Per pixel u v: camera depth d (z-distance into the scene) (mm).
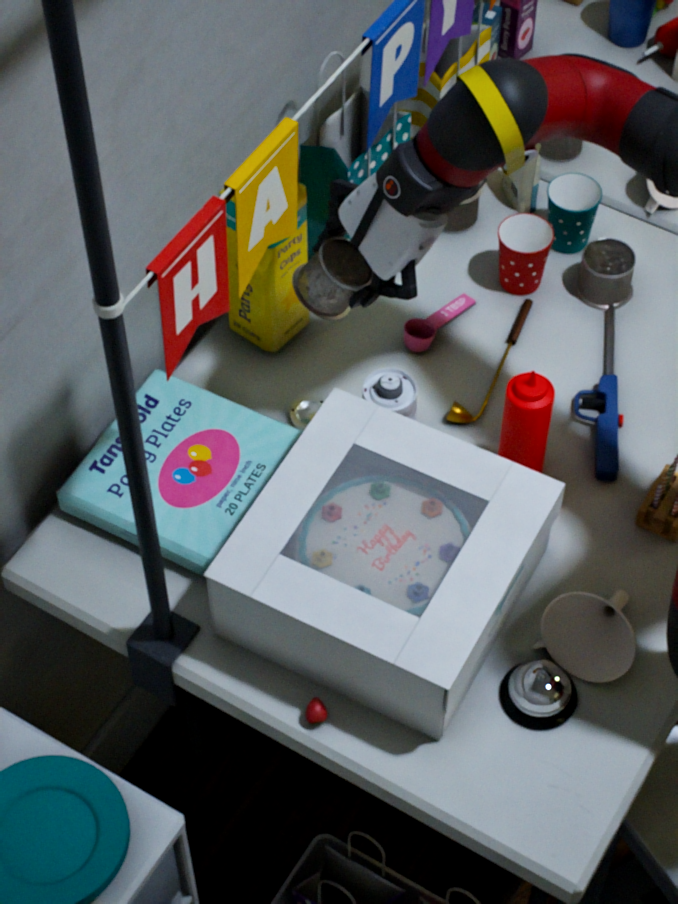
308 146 2037
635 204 2255
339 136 2125
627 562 1901
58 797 1792
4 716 1873
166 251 1431
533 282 2134
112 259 1352
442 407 2041
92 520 1920
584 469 1982
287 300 2035
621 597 1847
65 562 1904
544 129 1634
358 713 1784
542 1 2521
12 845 1759
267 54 1992
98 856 1745
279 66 2034
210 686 1810
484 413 2035
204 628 1850
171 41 1782
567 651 1819
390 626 1703
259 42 1961
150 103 1799
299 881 2355
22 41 1544
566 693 1766
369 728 1774
